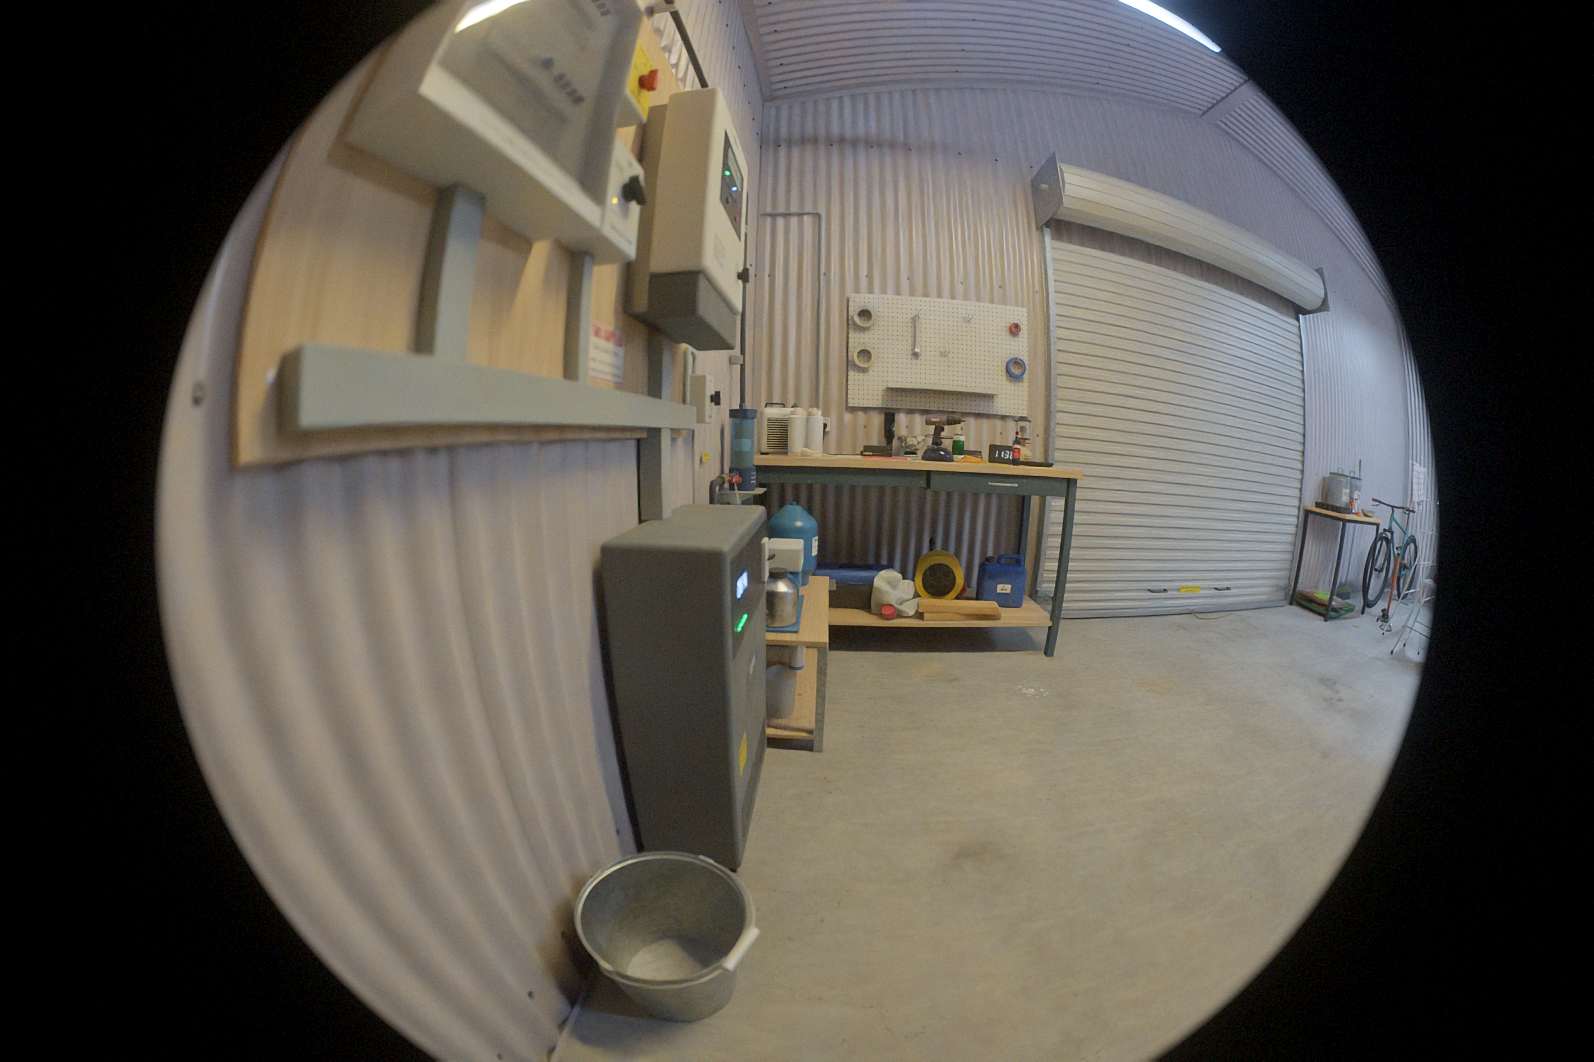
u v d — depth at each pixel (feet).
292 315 0.656
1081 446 8.089
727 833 3.015
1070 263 7.481
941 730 5.233
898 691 6.199
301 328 0.699
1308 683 4.672
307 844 0.663
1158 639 7.301
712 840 3.040
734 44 4.591
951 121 7.195
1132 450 8.009
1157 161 6.773
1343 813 1.995
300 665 0.828
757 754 4.022
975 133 7.216
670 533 2.972
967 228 7.633
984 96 6.949
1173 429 7.879
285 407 0.676
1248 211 6.640
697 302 2.672
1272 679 5.127
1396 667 3.826
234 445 0.565
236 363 0.530
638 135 2.446
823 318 8.206
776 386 8.458
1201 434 7.827
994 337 7.916
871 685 6.379
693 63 2.921
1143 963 1.786
